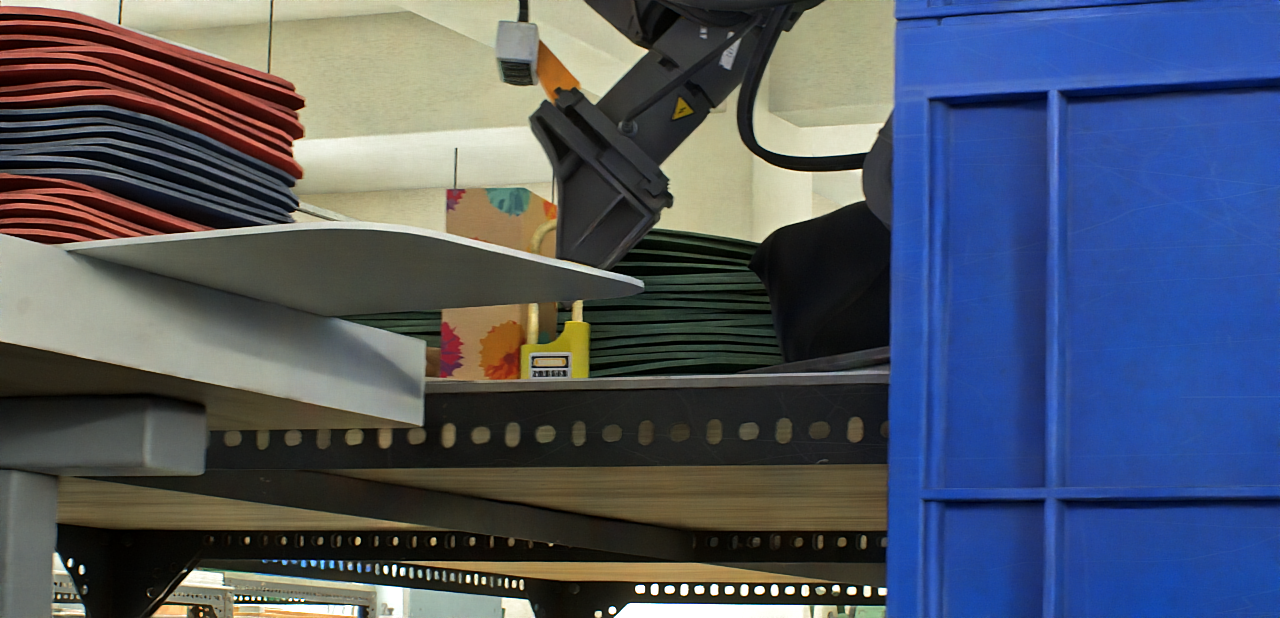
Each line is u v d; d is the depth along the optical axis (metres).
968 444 1.090
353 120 11.068
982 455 1.087
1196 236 1.066
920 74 1.102
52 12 1.224
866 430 1.523
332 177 14.584
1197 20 1.062
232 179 1.313
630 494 2.156
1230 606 1.043
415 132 10.956
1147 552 1.058
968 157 1.105
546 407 1.598
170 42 1.324
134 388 1.305
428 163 14.140
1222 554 1.047
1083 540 1.068
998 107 1.102
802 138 10.674
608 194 1.937
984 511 1.084
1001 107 1.102
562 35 9.197
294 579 7.646
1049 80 1.082
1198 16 1.062
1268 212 1.056
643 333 2.195
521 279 1.229
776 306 2.132
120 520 2.659
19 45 1.232
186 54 1.289
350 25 11.127
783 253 2.118
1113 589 1.061
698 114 1.939
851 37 10.303
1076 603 1.066
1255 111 1.063
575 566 3.280
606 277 1.220
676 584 3.609
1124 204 1.078
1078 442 1.073
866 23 10.287
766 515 2.347
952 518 1.089
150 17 11.233
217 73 1.304
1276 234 1.054
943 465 1.091
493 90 10.845
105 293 1.206
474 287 1.256
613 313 2.210
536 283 1.239
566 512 2.354
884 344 2.066
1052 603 1.056
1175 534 1.055
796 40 10.386
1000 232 1.096
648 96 1.927
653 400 1.573
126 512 2.539
